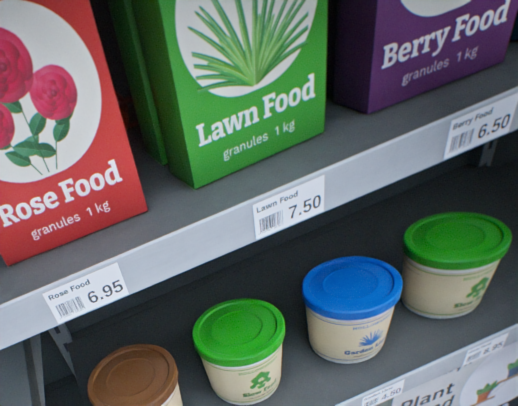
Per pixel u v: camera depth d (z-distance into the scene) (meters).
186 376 0.707
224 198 0.367
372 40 0.366
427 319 0.656
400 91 0.398
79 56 0.301
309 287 0.610
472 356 0.616
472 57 0.394
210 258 0.371
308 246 0.863
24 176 0.341
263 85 0.357
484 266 0.569
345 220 0.891
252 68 0.345
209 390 0.674
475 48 0.390
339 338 0.600
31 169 0.339
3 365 0.489
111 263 0.345
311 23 0.341
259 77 0.351
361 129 0.388
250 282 0.833
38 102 0.311
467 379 0.790
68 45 0.295
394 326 0.664
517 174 0.910
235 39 0.328
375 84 0.388
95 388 0.584
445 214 0.639
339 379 0.623
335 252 0.827
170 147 0.402
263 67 0.348
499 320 0.620
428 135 0.362
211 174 0.388
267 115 0.373
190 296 0.853
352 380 0.616
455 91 0.390
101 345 0.821
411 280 0.638
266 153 0.395
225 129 0.368
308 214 0.374
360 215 0.889
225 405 0.645
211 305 0.816
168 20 0.306
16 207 0.354
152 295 0.876
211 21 0.315
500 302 0.642
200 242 0.358
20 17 0.279
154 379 0.565
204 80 0.338
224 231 0.359
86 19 0.289
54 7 0.281
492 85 0.379
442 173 0.910
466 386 0.805
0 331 0.353
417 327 0.651
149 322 0.831
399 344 0.638
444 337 0.625
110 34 0.584
